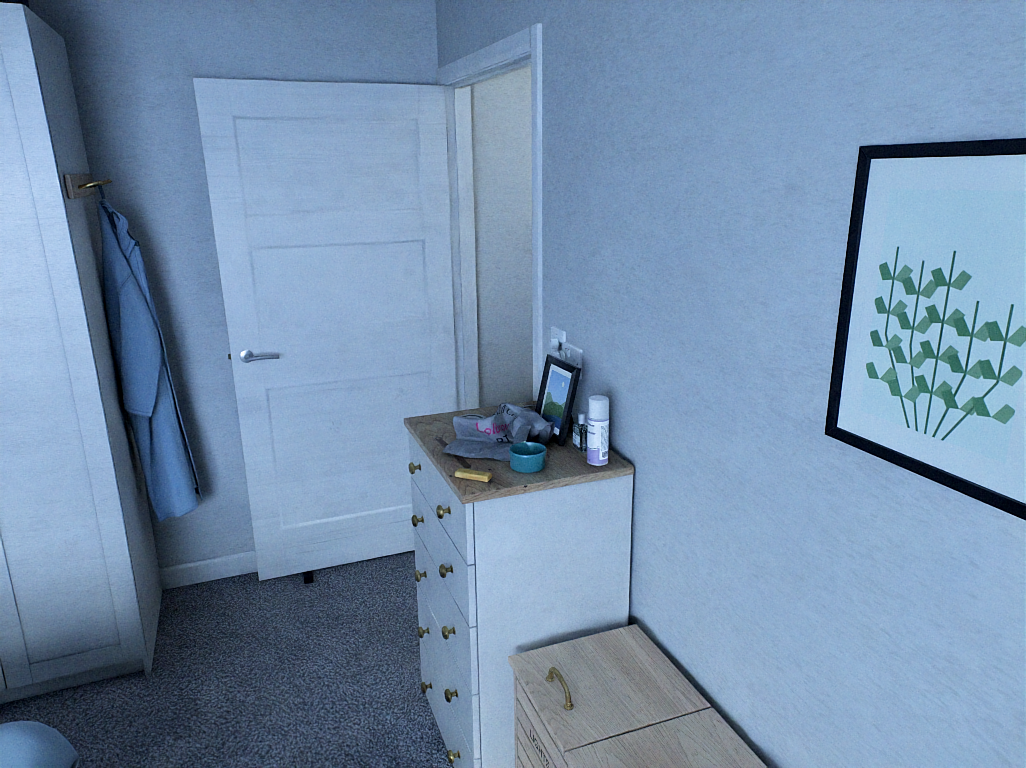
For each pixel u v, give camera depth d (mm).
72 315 2236
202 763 2241
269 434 3027
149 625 2719
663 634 1804
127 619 2536
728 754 1458
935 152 961
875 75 1056
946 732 1076
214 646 2775
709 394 1508
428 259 3066
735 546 1487
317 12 2795
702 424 1544
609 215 1812
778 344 1300
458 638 1875
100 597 2493
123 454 2592
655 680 1663
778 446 1331
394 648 2739
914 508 1077
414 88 2870
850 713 1248
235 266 2813
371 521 3291
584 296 1992
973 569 1002
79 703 2508
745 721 1530
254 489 3066
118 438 2533
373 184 2918
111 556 2462
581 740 1495
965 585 1016
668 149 1546
